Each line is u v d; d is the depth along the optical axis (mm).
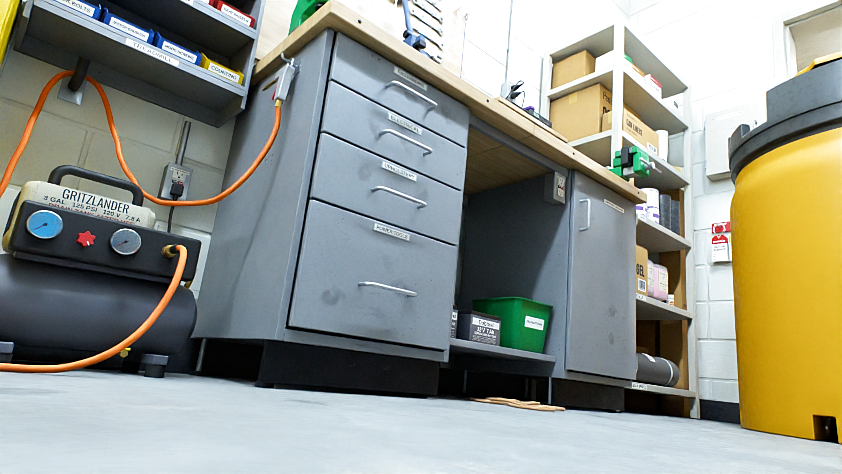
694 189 3075
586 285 1897
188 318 1212
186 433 373
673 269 2912
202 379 1244
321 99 1254
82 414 427
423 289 1373
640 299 2378
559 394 1793
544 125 2493
